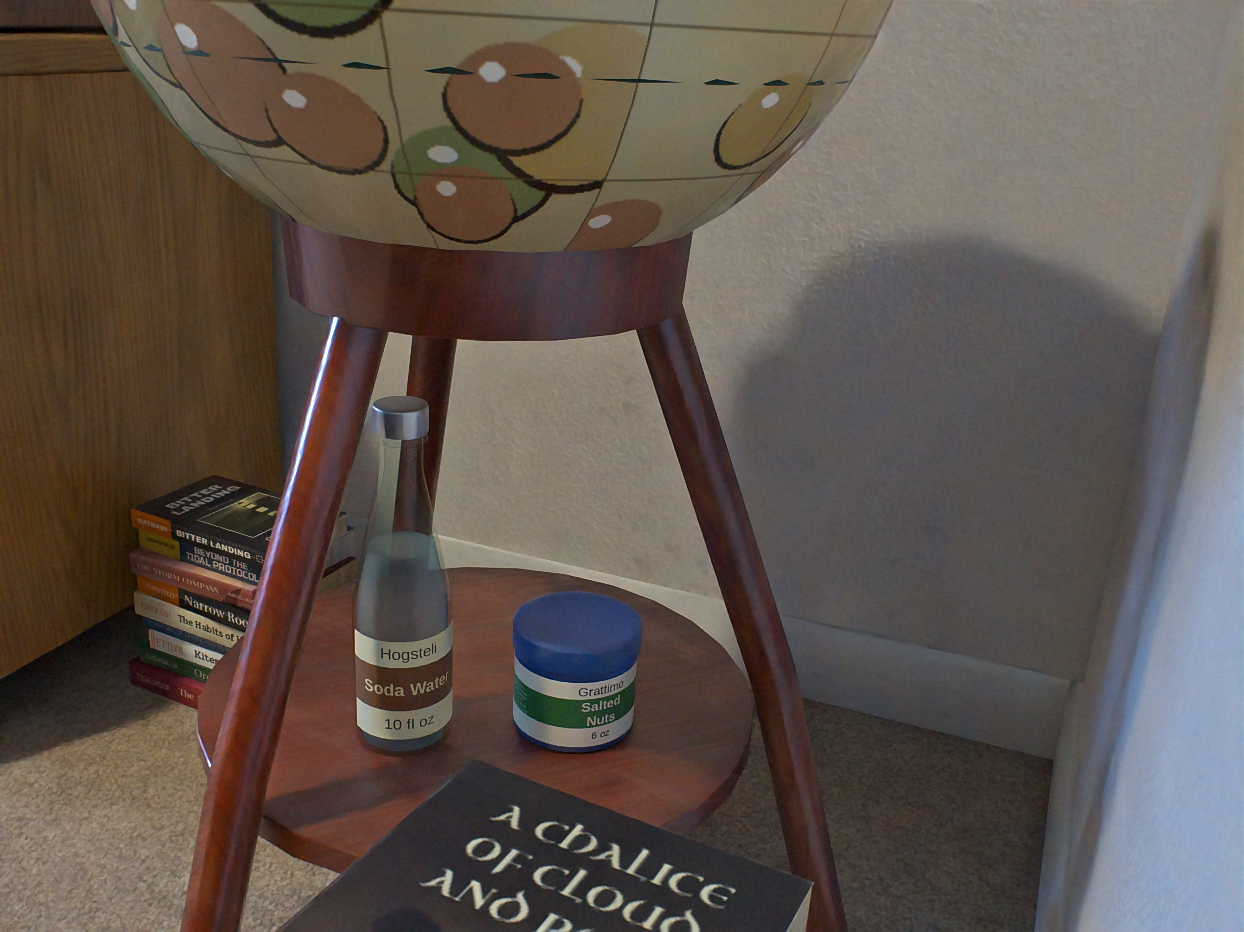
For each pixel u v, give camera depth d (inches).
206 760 29.00
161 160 44.81
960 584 45.81
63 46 39.39
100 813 39.84
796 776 31.89
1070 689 45.45
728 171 23.37
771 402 46.39
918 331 43.41
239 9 19.46
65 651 49.35
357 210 22.75
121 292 44.16
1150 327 40.41
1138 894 20.39
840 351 44.74
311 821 26.96
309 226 24.85
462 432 52.18
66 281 41.63
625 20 19.28
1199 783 16.77
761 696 31.30
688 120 21.25
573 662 28.97
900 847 40.65
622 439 49.34
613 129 20.79
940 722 47.40
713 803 29.10
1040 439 42.97
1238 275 23.21
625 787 28.85
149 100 43.67
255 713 25.67
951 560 45.64
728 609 30.68
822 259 43.91
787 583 48.56
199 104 21.84
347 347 25.24
